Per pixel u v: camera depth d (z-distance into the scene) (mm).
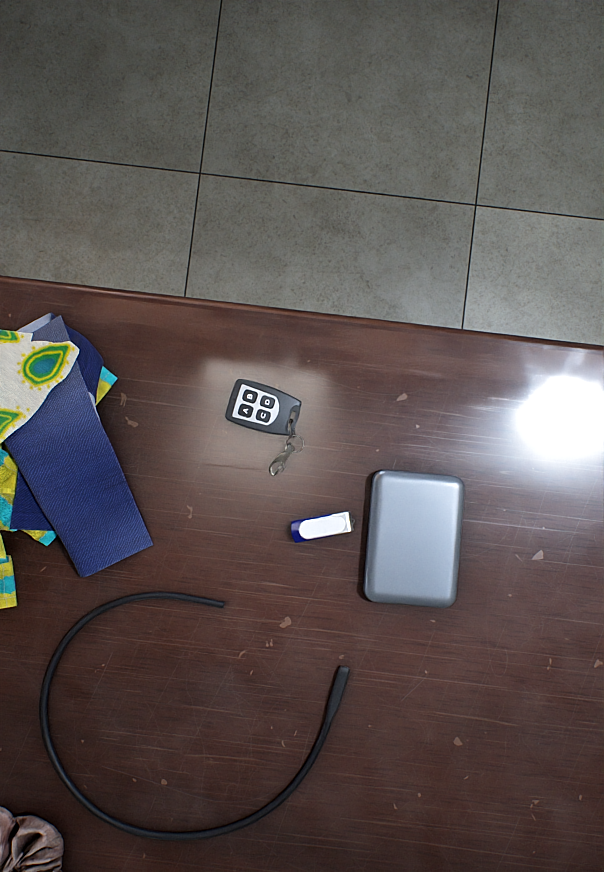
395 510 614
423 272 1532
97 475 612
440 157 1541
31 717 624
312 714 623
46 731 618
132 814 620
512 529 627
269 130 1544
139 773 622
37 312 636
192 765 622
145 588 627
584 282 1530
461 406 631
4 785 622
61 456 603
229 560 628
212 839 619
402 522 613
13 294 637
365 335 634
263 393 620
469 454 630
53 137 1546
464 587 626
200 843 619
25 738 623
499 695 623
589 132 1541
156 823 620
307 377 633
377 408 632
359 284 1532
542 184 1537
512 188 1537
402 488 614
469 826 619
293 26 1552
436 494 614
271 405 618
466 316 1528
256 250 1535
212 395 633
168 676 624
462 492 616
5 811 610
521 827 619
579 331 1526
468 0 1552
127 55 1552
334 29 1551
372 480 619
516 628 624
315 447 631
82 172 1543
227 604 626
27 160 1545
